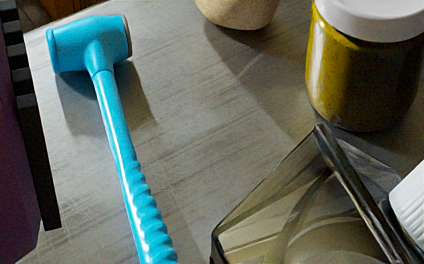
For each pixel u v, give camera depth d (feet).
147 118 1.604
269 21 1.747
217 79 1.678
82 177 1.504
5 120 0.491
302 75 1.688
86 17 1.652
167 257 1.325
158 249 1.332
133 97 1.642
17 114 0.509
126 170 1.441
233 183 1.497
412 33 1.411
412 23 1.395
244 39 1.761
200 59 1.718
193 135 1.575
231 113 1.614
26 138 0.517
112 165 1.523
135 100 1.636
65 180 1.499
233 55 1.727
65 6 6.136
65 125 1.590
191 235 1.420
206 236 1.419
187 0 1.848
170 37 1.763
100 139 1.566
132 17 1.807
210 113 1.614
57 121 1.597
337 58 1.469
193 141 1.565
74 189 1.485
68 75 1.683
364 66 1.451
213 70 1.696
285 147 1.556
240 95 1.648
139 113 1.613
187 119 1.603
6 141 0.491
